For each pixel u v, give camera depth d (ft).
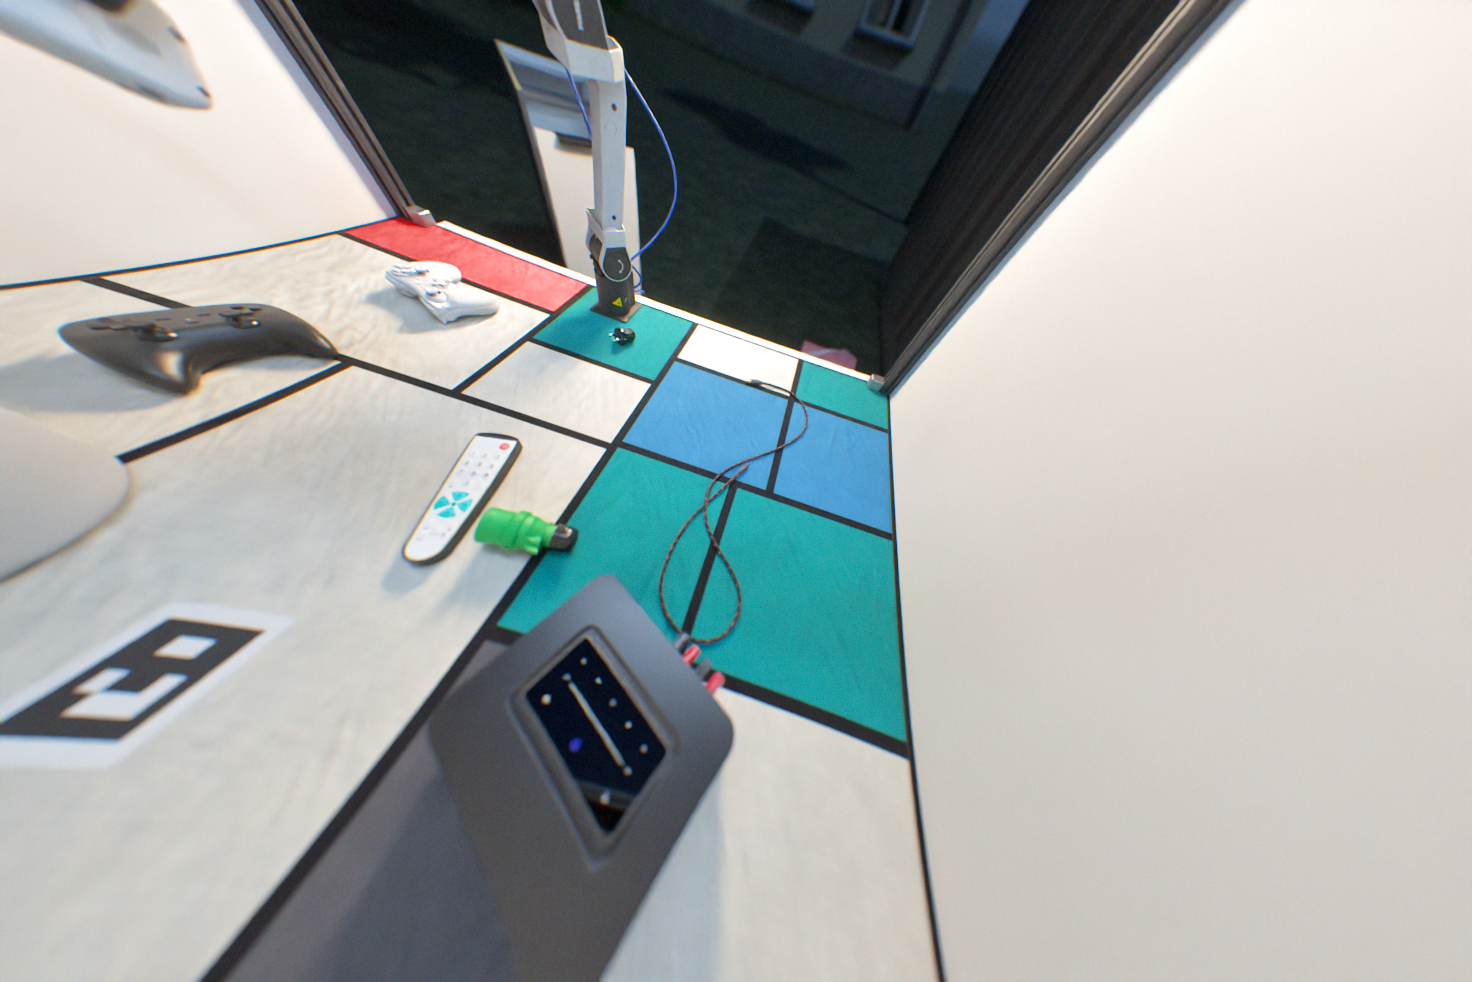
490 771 0.944
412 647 1.231
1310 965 0.650
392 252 2.435
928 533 1.656
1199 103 1.270
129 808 1.022
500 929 0.976
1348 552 0.686
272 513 1.401
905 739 1.366
